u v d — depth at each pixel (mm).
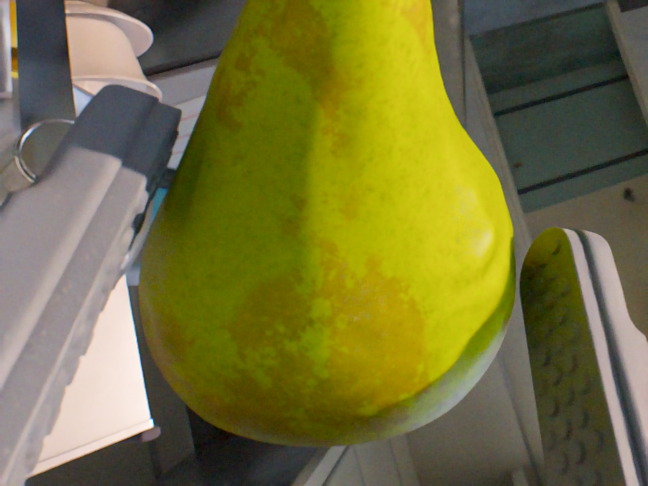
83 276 52
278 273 70
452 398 86
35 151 149
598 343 86
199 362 71
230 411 73
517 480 2642
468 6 3043
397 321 76
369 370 74
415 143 78
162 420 902
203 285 71
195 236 71
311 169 69
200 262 71
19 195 54
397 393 77
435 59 86
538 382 91
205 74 526
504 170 3250
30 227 52
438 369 80
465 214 88
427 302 79
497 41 3735
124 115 67
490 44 3747
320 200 70
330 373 72
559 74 4714
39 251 51
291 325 71
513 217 3183
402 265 77
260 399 72
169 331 73
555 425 84
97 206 58
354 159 71
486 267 89
